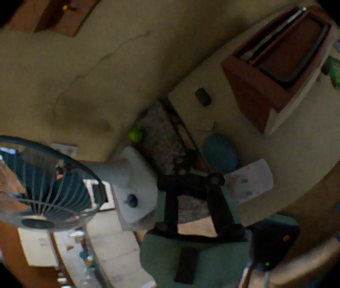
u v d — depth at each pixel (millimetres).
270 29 62
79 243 1112
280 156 153
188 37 215
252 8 122
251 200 174
